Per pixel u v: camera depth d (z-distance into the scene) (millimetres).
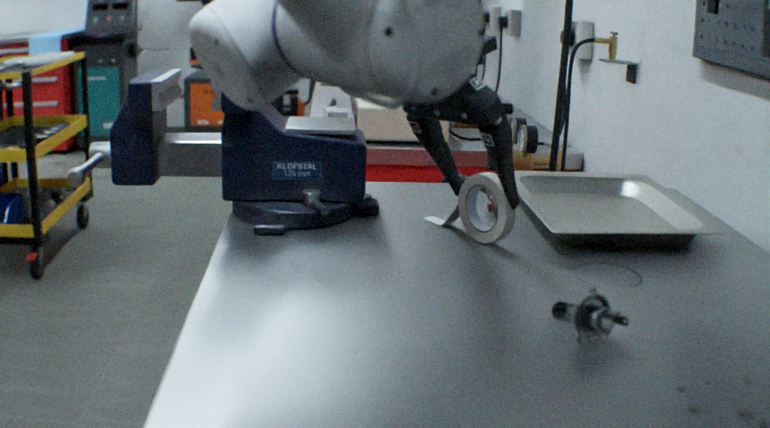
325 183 900
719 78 998
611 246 860
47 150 2869
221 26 560
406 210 973
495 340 624
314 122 922
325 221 890
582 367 580
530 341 624
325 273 755
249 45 563
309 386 541
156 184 4333
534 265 798
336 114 1817
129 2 5145
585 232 819
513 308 688
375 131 1578
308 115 5709
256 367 564
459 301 700
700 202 1067
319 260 789
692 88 1088
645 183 1055
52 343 2366
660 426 493
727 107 978
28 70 2727
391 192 1053
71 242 3321
